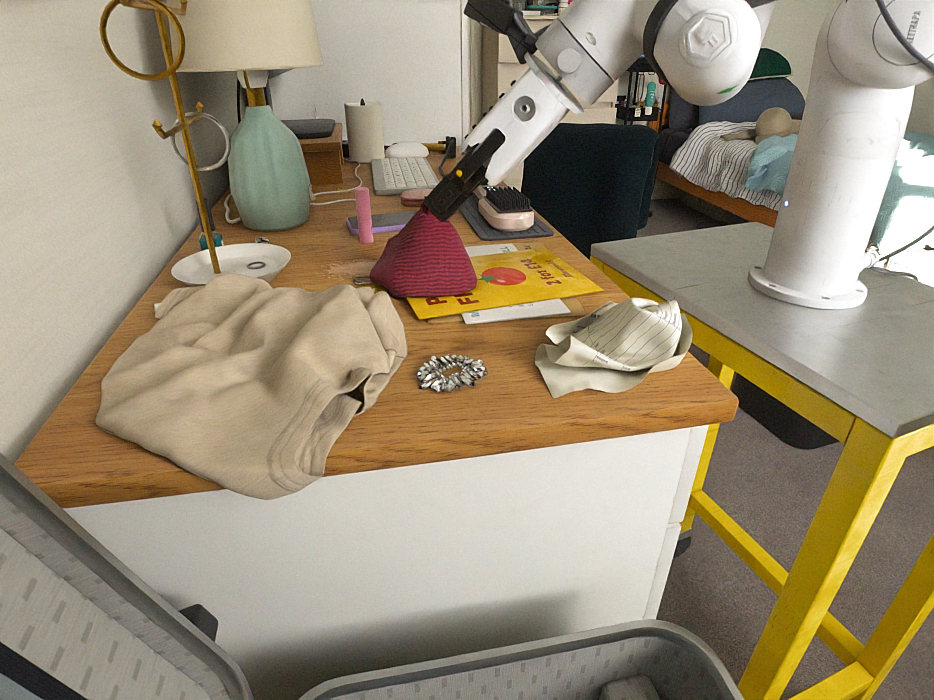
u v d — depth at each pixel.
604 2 0.432
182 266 0.648
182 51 0.481
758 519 1.292
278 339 0.471
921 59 0.411
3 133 0.427
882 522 1.274
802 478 1.411
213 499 0.395
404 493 0.427
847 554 0.485
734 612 1.080
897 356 0.492
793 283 0.597
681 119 3.458
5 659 0.250
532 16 2.809
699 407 0.428
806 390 0.483
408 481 0.422
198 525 0.404
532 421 0.409
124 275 0.633
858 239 0.558
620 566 0.526
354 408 0.407
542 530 0.479
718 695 0.422
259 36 0.653
